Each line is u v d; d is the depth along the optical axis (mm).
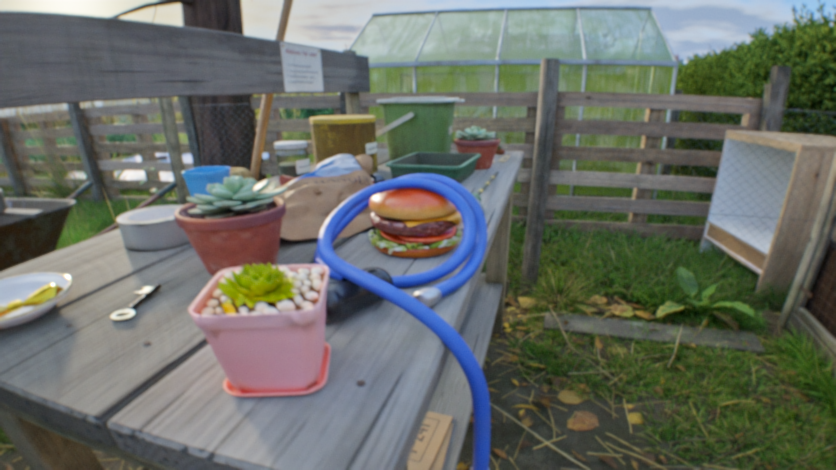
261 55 947
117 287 471
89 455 564
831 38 2122
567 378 1388
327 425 270
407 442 268
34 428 485
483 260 584
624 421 1224
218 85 832
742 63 3007
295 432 264
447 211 528
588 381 1409
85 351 346
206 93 804
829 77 2068
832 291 1421
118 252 582
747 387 1326
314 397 297
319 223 627
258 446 252
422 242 544
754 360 1437
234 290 298
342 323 394
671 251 2401
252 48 914
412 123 1262
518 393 1368
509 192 961
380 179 920
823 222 1466
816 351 1415
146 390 307
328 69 1250
